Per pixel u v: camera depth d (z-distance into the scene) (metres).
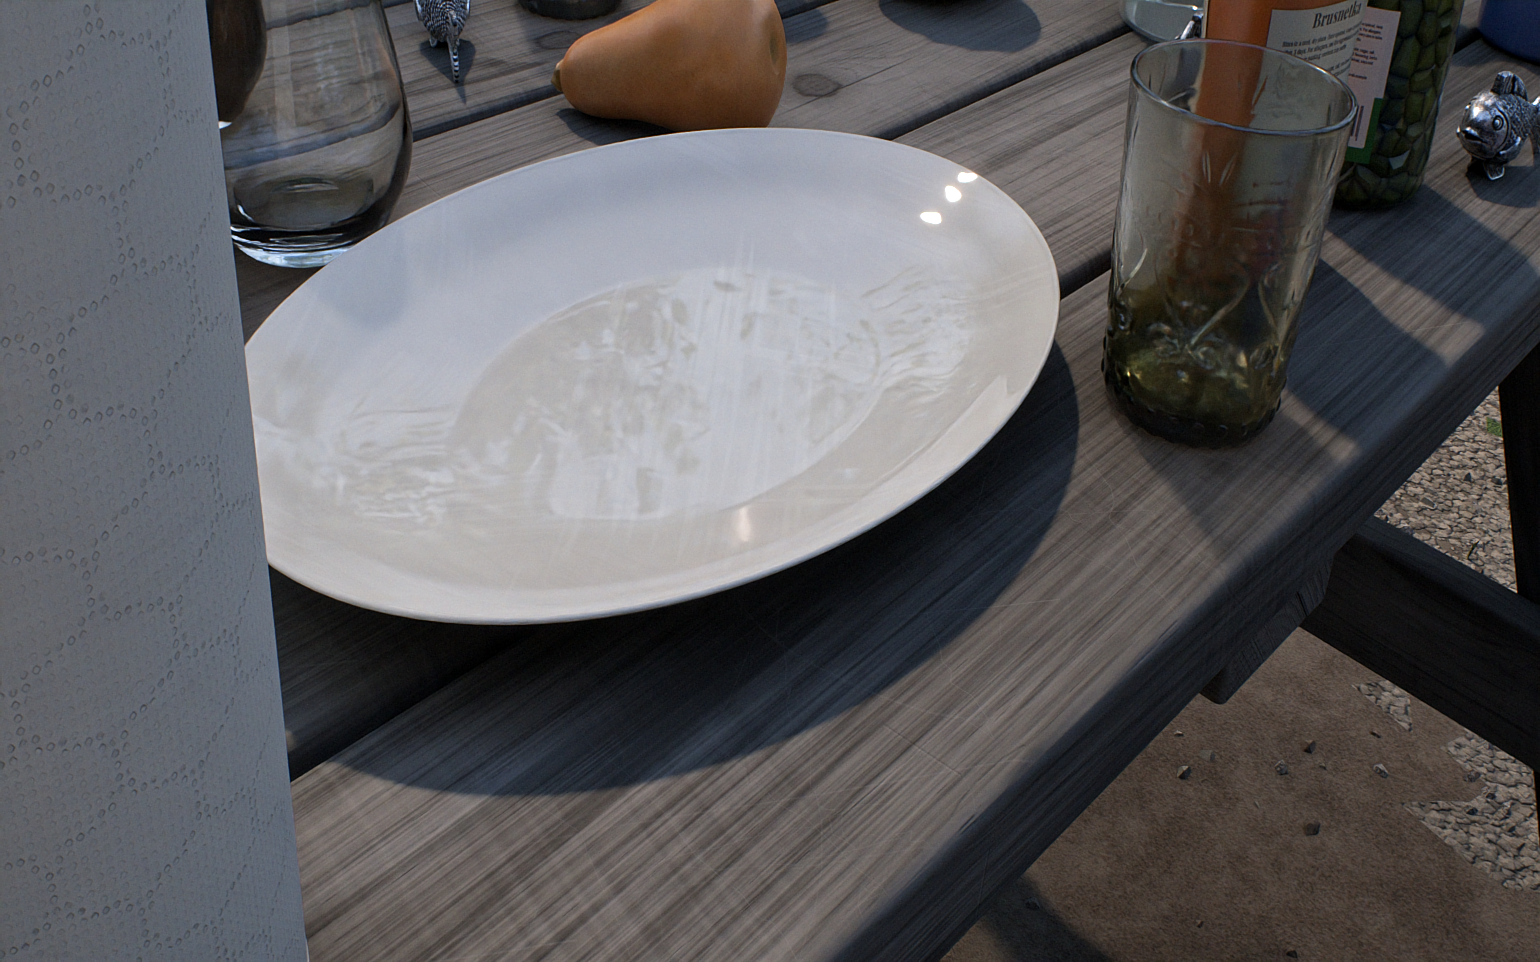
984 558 0.498
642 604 0.416
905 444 0.522
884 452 0.519
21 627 0.244
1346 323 0.641
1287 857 1.554
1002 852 0.428
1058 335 0.618
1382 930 1.495
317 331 0.531
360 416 0.512
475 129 0.738
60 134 0.224
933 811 0.409
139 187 0.240
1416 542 1.224
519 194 0.623
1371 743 1.697
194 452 0.265
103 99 0.230
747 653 0.453
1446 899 1.528
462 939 0.367
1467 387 0.646
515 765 0.412
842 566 0.490
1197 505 0.530
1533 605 1.170
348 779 0.404
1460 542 2.007
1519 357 0.700
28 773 0.254
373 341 0.545
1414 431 0.606
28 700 0.249
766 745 0.424
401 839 0.390
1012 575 0.492
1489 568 1.967
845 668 0.451
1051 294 0.577
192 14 0.252
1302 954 1.461
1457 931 1.498
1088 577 0.494
